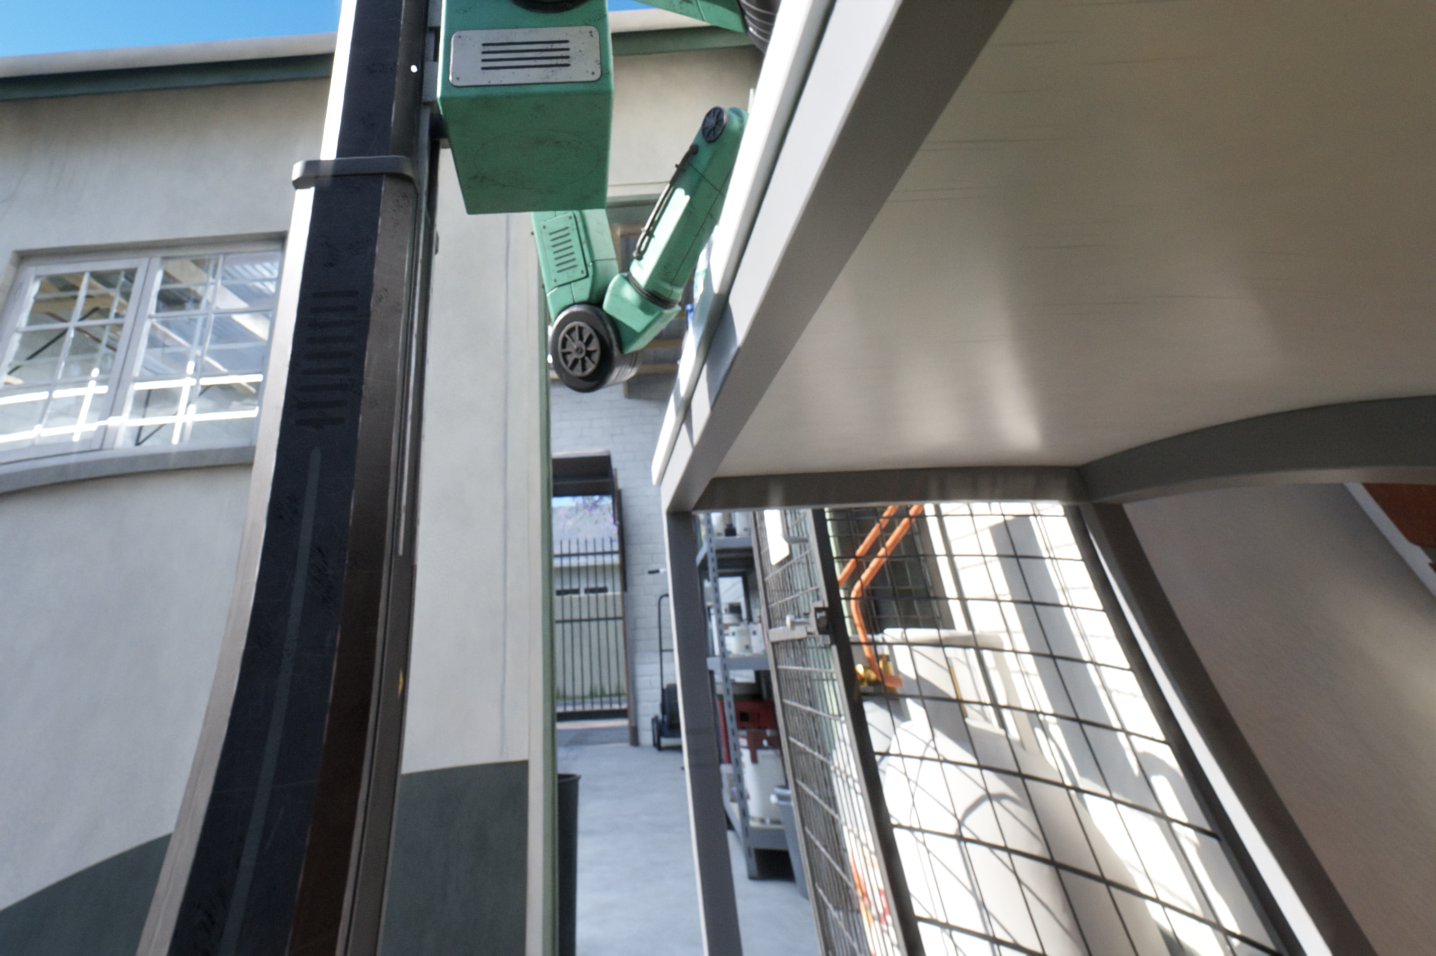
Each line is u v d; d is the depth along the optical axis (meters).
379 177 0.740
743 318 0.602
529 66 0.767
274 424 0.638
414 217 0.762
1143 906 1.363
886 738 1.736
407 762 2.761
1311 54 0.415
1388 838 1.370
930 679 1.441
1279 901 1.208
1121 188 0.534
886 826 1.265
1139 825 1.569
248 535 0.607
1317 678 1.426
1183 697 1.240
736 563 5.128
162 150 3.988
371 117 0.787
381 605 0.593
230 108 4.090
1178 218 0.574
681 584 1.280
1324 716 1.410
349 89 0.803
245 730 0.545
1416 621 1.468
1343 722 1.410
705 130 0.974
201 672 2.920
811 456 1.242
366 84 0.806
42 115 4.134
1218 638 1.434
